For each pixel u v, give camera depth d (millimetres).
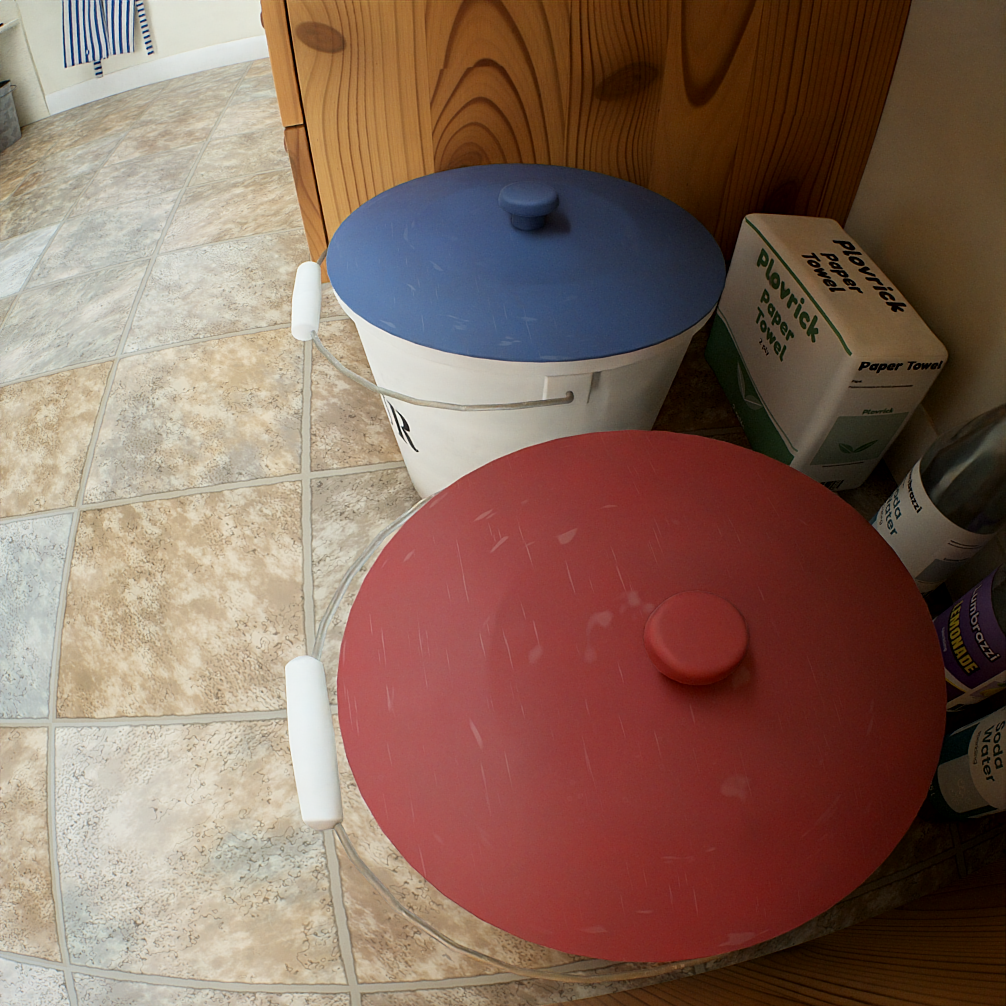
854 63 457
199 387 746
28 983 373
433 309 397
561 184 477
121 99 1495
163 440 703
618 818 233
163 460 687
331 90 471
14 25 1162
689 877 222
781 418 597
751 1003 286
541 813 237
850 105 505
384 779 252
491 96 499
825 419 530
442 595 291
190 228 959
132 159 1171
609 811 235
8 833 457
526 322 389
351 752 259
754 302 598
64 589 600
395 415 523
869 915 419
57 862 448
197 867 459
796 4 403
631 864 225
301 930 434
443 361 396
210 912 438
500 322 389
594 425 464
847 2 391
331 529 636
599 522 305
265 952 421
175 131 1244
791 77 481
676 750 246
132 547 627
